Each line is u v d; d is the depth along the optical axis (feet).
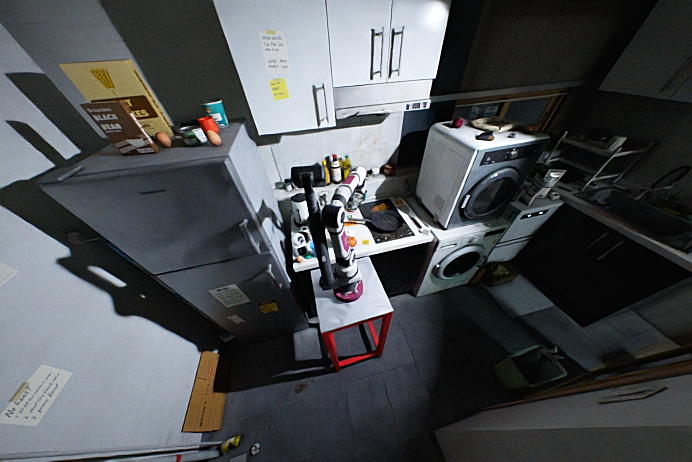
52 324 2.315
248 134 3.480
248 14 2.436
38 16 2.655
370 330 5.462
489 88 4.780
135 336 3.221
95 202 2.183
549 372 4.443
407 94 3.550
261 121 3.218
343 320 3.231
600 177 5.352
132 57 3.091
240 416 4.594
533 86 4.960
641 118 5.084
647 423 1.050
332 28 2.699
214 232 2.816
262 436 4.343
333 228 2.135
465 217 4.515
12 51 2.466
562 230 5.672
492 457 2.334
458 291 6.621
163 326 3.773
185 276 3.240
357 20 2.707
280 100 3.094
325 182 1.990
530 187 5.211
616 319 5.786
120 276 3.184
